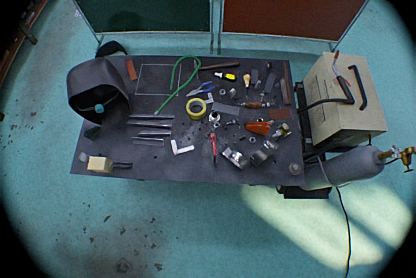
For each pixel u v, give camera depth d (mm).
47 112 2014
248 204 1691
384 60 2310
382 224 1599
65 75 2193
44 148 1863
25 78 2195
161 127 1025
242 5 1841
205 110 1021
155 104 1074
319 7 1776
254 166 952
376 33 2497
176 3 1846
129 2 1827
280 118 1041
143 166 950
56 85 2142
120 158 964
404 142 1893
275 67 1167
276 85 1107
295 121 1039
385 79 2194
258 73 1150
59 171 1780
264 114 1053
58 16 2609
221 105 1069
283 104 1076
